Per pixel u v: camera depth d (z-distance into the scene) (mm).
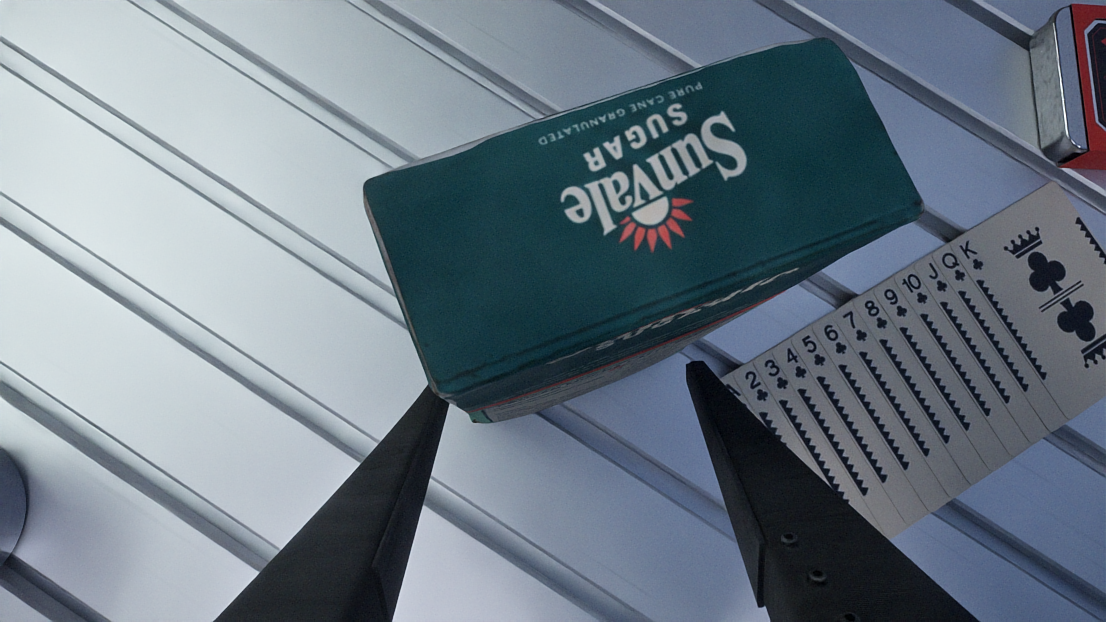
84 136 294
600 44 318
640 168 120
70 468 270
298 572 120
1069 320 306
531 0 319
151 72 301
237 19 308
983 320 303
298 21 310
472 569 273
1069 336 305
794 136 123
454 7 316
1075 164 317
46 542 265
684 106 123
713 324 182
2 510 252
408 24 321
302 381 282
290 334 285
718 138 122
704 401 170
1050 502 293
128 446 273
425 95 308
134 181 292
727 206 119
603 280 116
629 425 287
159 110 298
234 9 309
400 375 285
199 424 276
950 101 326
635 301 116
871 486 288
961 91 325
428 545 274
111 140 295
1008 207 315
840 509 125
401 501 140
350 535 129
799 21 335
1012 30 338
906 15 331
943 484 289
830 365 295
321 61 307
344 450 279
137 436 274
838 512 124
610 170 119
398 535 135
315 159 299
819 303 302
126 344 280
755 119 123
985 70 328
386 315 289
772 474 137
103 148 294
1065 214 317
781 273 127
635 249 117
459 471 280
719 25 323
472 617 270
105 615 262
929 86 326
